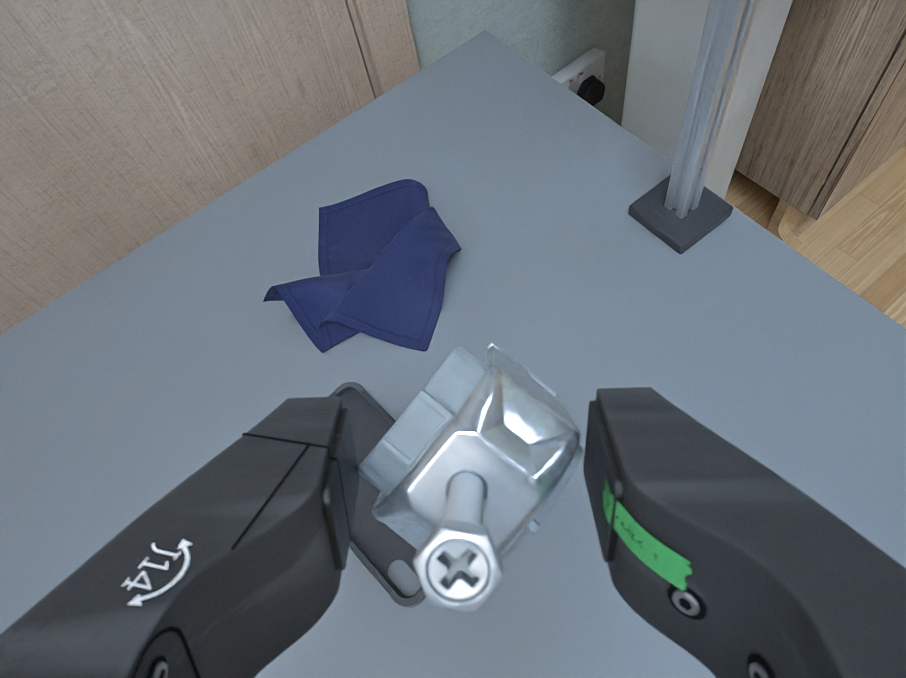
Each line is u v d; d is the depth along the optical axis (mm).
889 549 407
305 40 761
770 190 1281
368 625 423
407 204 567
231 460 86
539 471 89
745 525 74
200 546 73
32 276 736
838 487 428
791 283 504
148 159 733
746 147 1261
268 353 533
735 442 451
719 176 1094
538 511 90
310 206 605
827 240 1330
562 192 576
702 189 517
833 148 1106
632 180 573
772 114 1163
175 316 563
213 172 799
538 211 569
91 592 68
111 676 60
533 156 600
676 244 523
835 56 1000
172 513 78
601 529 94
